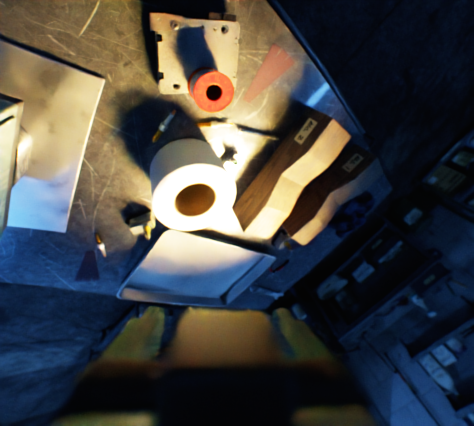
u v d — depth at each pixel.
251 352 0.051
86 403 0.057
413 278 2.158
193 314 0.072
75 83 0.324
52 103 0.325
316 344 0.103
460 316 2.252
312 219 0.598
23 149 0.316
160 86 0.336
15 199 0.376
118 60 0.339
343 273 2.785
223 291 0.805
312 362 0.076
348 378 0.068
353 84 1.616
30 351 1.890
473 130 2.569
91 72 0.333
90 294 1.780
